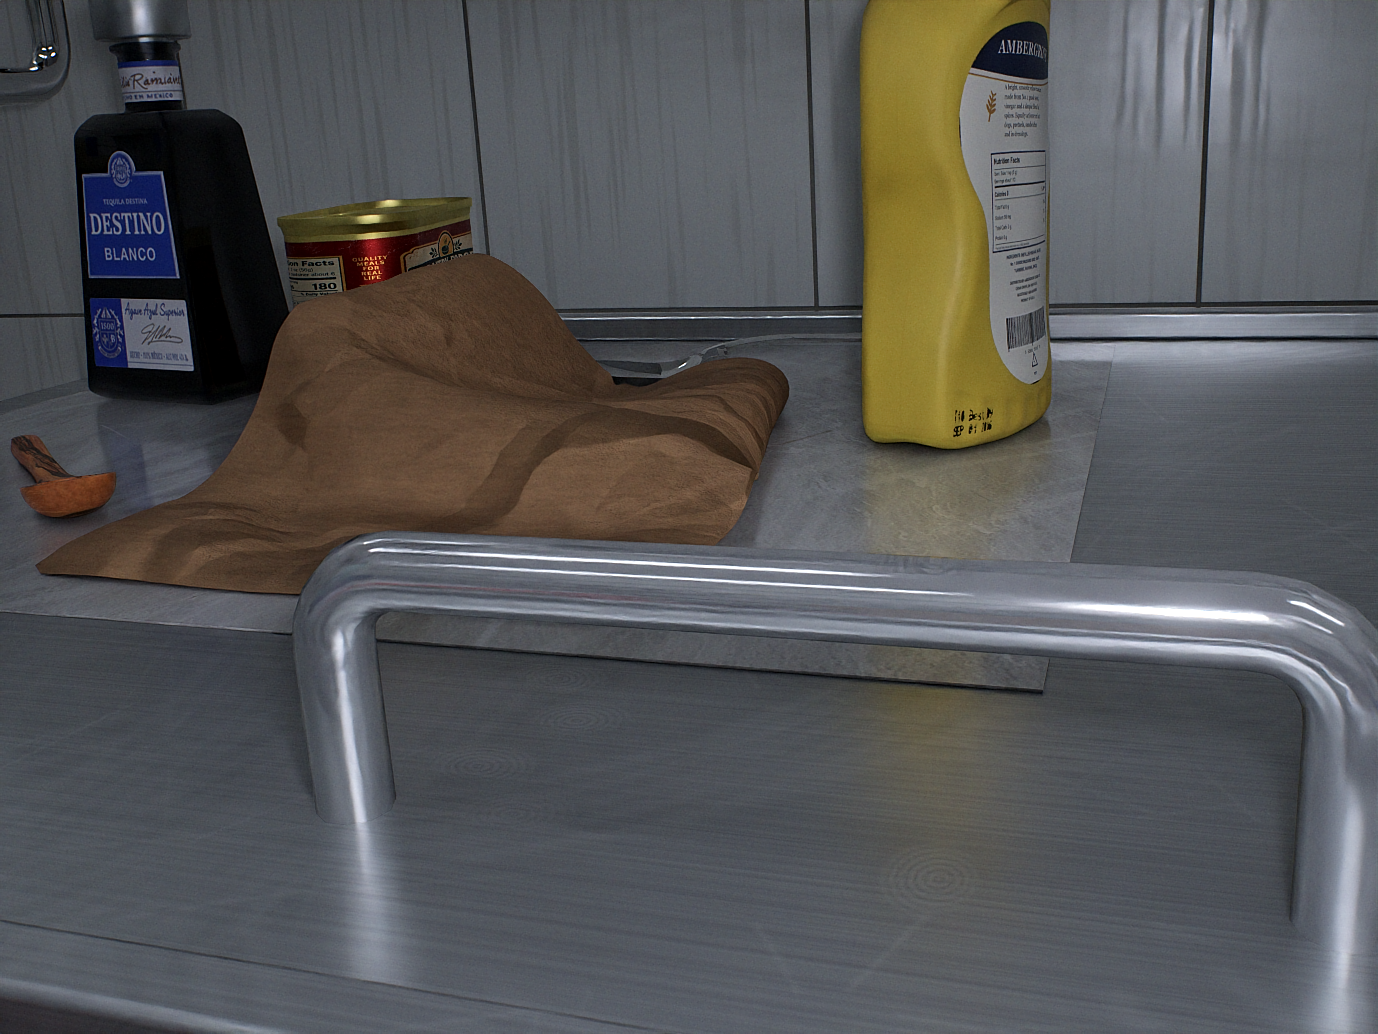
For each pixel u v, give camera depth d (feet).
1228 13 2.179
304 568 1.189
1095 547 1.179
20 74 2.549
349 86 2.696
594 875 0.716
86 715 0.955
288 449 1.500
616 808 0.784
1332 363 1.866
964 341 1.459
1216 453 1.452
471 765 0.847
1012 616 0.624
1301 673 0.592
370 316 1.603
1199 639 0.600
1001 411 1.512
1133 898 0.669
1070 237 2.347
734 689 0.935
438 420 1.439
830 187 2.453
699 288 2.582
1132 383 1.815
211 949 0.671
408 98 2.663
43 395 2.193
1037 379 1.567
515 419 1.417
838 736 0.857
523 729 0.893
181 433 1.838
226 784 0.841
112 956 0.595
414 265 1.761
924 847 0.725
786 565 0.663
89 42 2.855
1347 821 0.601
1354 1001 0.586
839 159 2.434
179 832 0.786
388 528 1.314
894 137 1.419
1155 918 0.652
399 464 1.424
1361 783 0.595
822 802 0.777
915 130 1.404
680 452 1.335
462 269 1.719
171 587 1.209
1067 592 0.618
